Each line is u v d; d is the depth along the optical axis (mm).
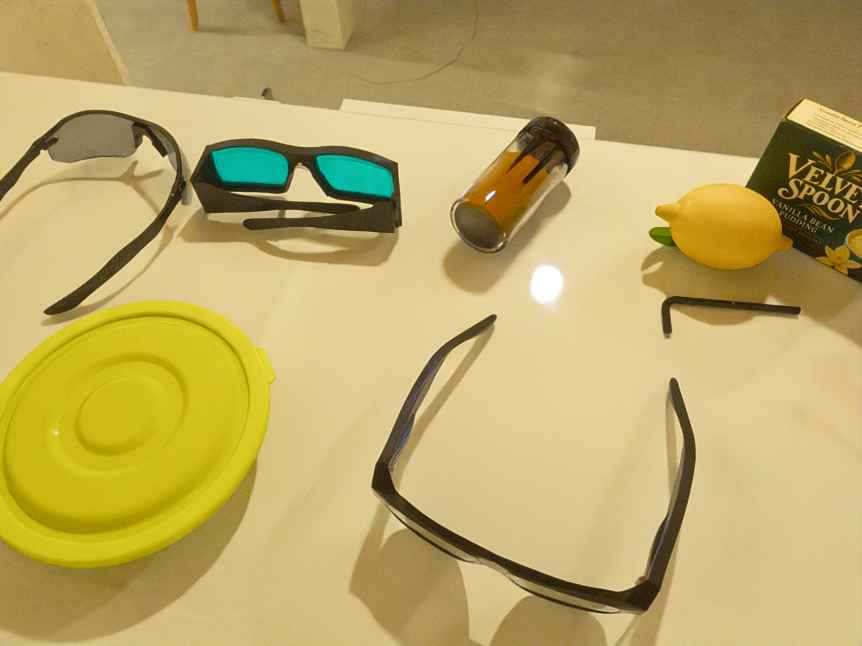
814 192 438
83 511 339
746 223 420
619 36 2103
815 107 431
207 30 2181
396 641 334
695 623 336
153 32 2182
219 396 376
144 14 2247
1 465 362
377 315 452
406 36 2132
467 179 527
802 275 463
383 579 352
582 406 408
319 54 2087
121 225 507
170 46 2133
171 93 602
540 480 381
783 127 427
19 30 836
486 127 566
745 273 465
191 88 2001
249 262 482
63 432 368
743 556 354
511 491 378
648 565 318
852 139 412
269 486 383
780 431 395
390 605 344
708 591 344
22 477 351
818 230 453
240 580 354
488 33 2130
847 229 437
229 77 2029
